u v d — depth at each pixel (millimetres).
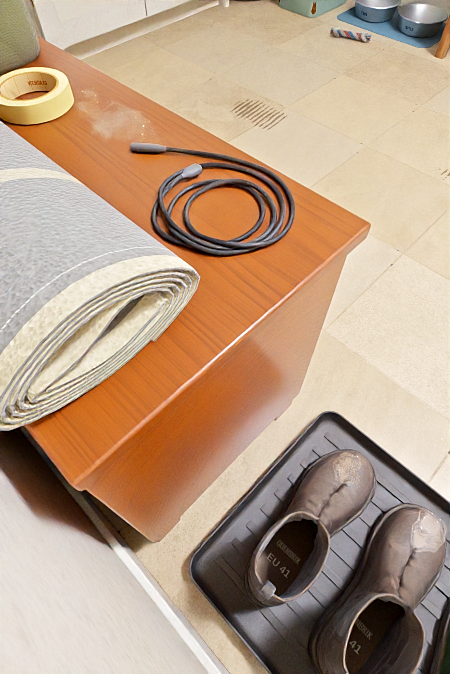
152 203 443
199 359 336
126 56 1627
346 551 663
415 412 798
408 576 578
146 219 429
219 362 343
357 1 1823
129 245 302
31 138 512
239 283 381
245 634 600
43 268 269
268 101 1435
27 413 278
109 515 698
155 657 346
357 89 1477
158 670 324
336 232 417
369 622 582
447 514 690
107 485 352
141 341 329
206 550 662
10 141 387
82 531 487
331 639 496
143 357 338
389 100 1435
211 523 690
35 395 273
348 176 1202
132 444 312
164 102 1435
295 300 391
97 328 285
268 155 1260
